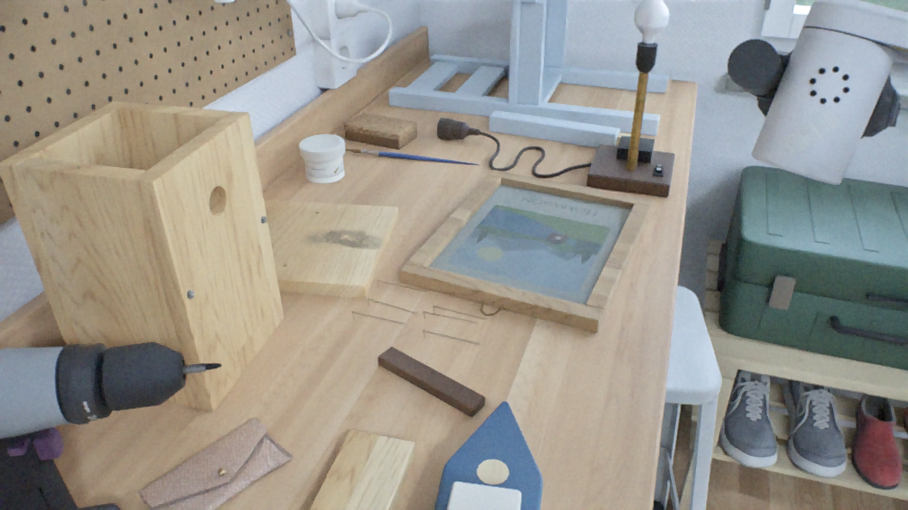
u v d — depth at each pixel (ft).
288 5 3.382
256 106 3.417
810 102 1.536
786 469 4.826
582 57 5.034
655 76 4.521
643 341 2.395
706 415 3.341
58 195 1.816
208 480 1.865
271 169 3.425
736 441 4.854
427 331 2.456
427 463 1.952
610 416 2.097
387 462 1.882
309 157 3.373
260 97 3.436
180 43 2.699
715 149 5.061
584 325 2.438
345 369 2.290
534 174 3.489
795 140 1.560
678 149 3.767
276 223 3.002
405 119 4.177
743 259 4.096
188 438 2.037
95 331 2.072
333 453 1.986
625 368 2.279
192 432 2.057
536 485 1.747
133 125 2.176
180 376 1.442
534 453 1.979
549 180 3.326
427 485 1.887
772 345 4.323
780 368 4.108
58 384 1.357
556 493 1.859
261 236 2.285
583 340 2.404
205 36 2.834
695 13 4.636
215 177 1.977
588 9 4.849
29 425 1.368
